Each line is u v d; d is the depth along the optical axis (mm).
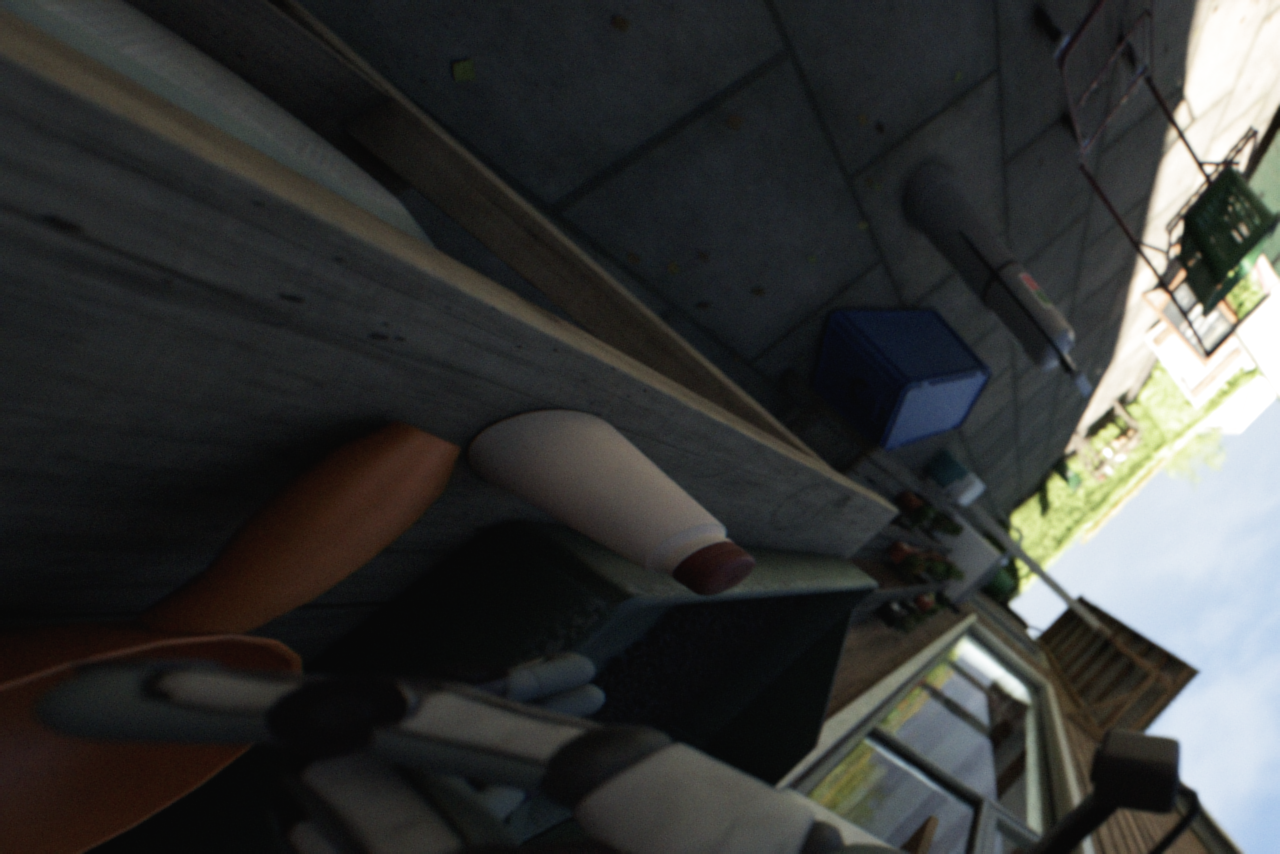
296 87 426
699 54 773
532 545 251
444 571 239
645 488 238
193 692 80
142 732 77
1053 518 8707
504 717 99
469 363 185
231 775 223
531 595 251
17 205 103
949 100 1182
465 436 204
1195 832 3822
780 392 1537
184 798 219
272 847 231
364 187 410
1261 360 3910
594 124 744
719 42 780
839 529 614
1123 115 1782
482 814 97
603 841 98
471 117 649
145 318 125
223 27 384
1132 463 9068
